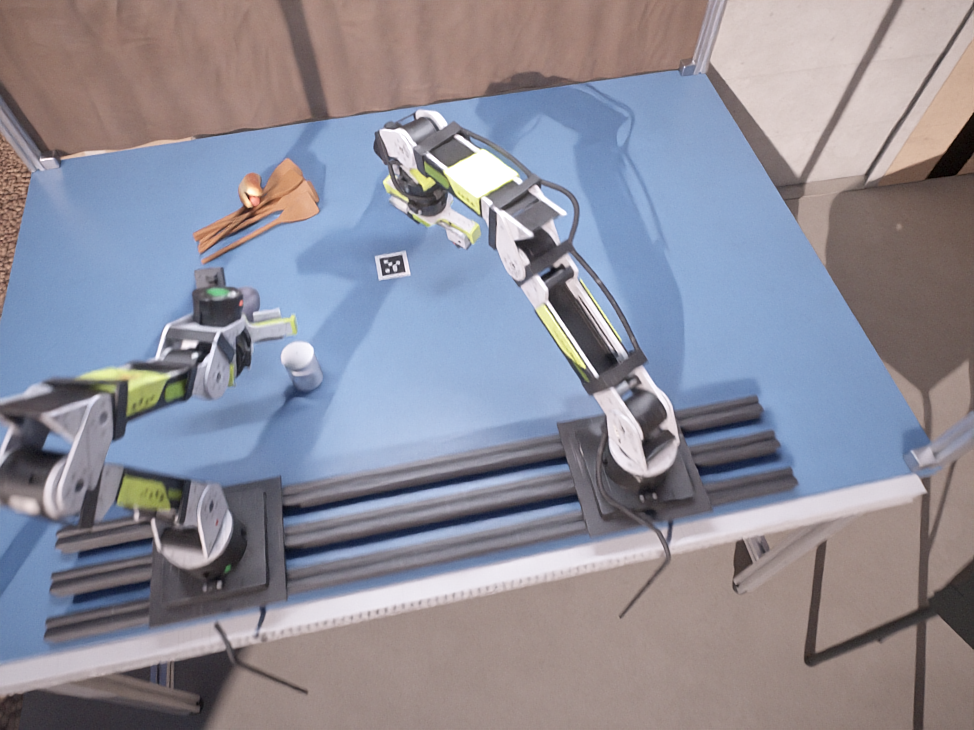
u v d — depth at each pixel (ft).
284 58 4.432
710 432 3.509
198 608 2.965
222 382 2.696
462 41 4.574
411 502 3.229
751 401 3.490
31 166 4.575
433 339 3.840
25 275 4.135
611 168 4.549
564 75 4.988
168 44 4.198
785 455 3.435
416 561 3.081
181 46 4.214
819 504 3.306
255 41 4.287
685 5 4.676
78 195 4.493
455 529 3.258
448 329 3.875
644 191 4.431
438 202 3.449
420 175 3.217
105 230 4.322
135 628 3.037
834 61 6.876
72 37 4.022
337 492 3.261
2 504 1.879
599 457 3.093
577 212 2.786
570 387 3.663
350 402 3.634
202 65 4.354
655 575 3.279
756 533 3.368
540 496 3.261
